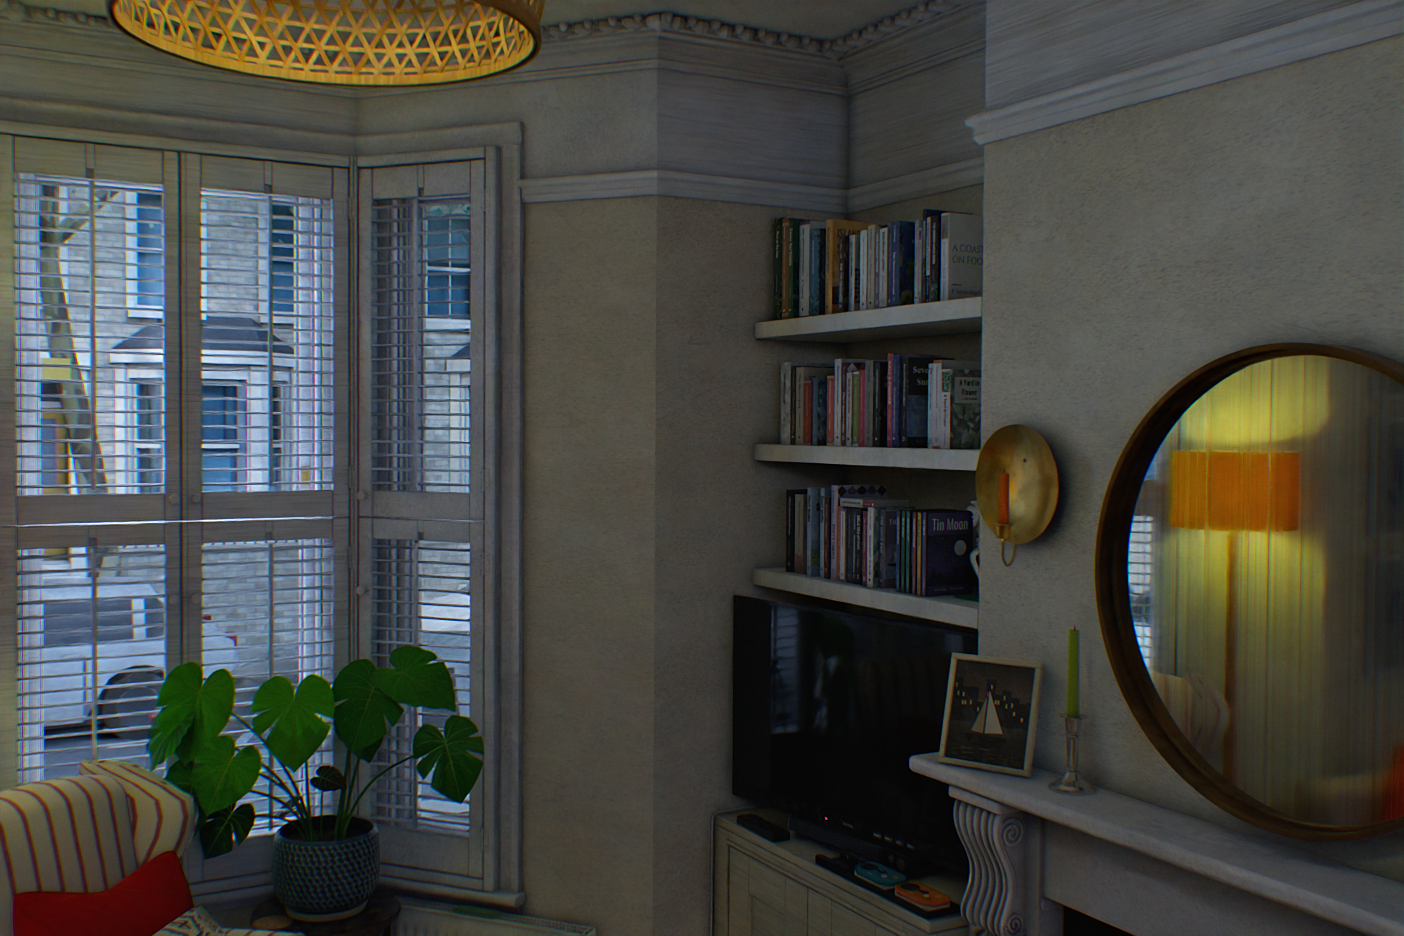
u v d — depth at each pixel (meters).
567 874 3.650
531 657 3.678
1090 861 2.513
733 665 3.601
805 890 3.258
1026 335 2.751
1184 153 2.404
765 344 3.677
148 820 3.401
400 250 3.913
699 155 3.563
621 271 3.549
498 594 3.688
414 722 3.747
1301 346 2.142
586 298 3.590
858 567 3.315
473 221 3.668
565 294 3.613
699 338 3.578
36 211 3.424
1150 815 2.391
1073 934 2.623
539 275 3.642
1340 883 2.045
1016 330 2.776
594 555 3.598
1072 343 2.641
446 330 3.699
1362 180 2.108
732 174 3.613
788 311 3.558
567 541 3.628
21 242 3.411
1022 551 2.766
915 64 3.497
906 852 3.123
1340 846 2.150
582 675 3.619
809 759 3.374
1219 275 2.340
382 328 3.869
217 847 3.486
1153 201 2.465
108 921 3.039
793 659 3.416
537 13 1.389
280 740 3.469
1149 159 2.472
